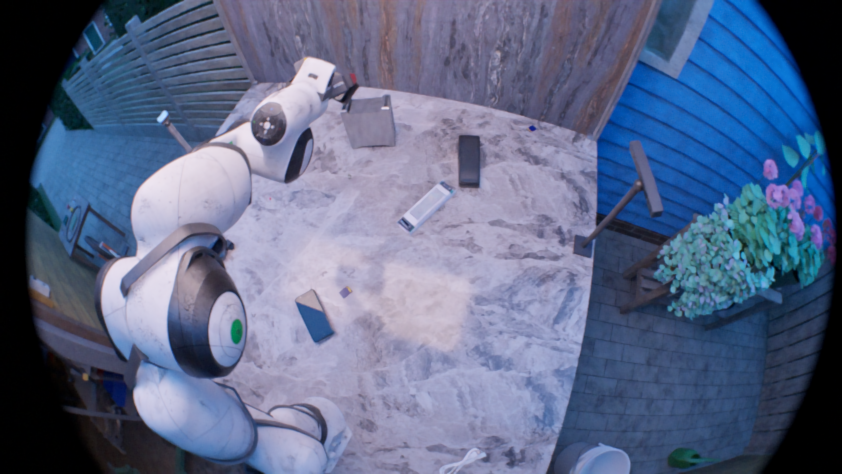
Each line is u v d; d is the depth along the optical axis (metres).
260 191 1.004
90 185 2.273
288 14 0.865
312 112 0.528
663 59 0.768
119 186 2.186
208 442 0.234
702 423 1.303
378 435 0.720
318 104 0.543
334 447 0.694
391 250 0.914
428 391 0.766
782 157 0.698
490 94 1.055
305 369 0.787
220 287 0.236
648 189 0.534
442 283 0.875
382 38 0.933
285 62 1.105
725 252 0.739
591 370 1.556
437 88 1.097
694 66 0.714
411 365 0.793
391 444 0.711
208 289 0.222
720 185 1.119
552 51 0.807
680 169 1.181
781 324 1.243
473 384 0.771
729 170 1.008
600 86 0.853
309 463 0.384
